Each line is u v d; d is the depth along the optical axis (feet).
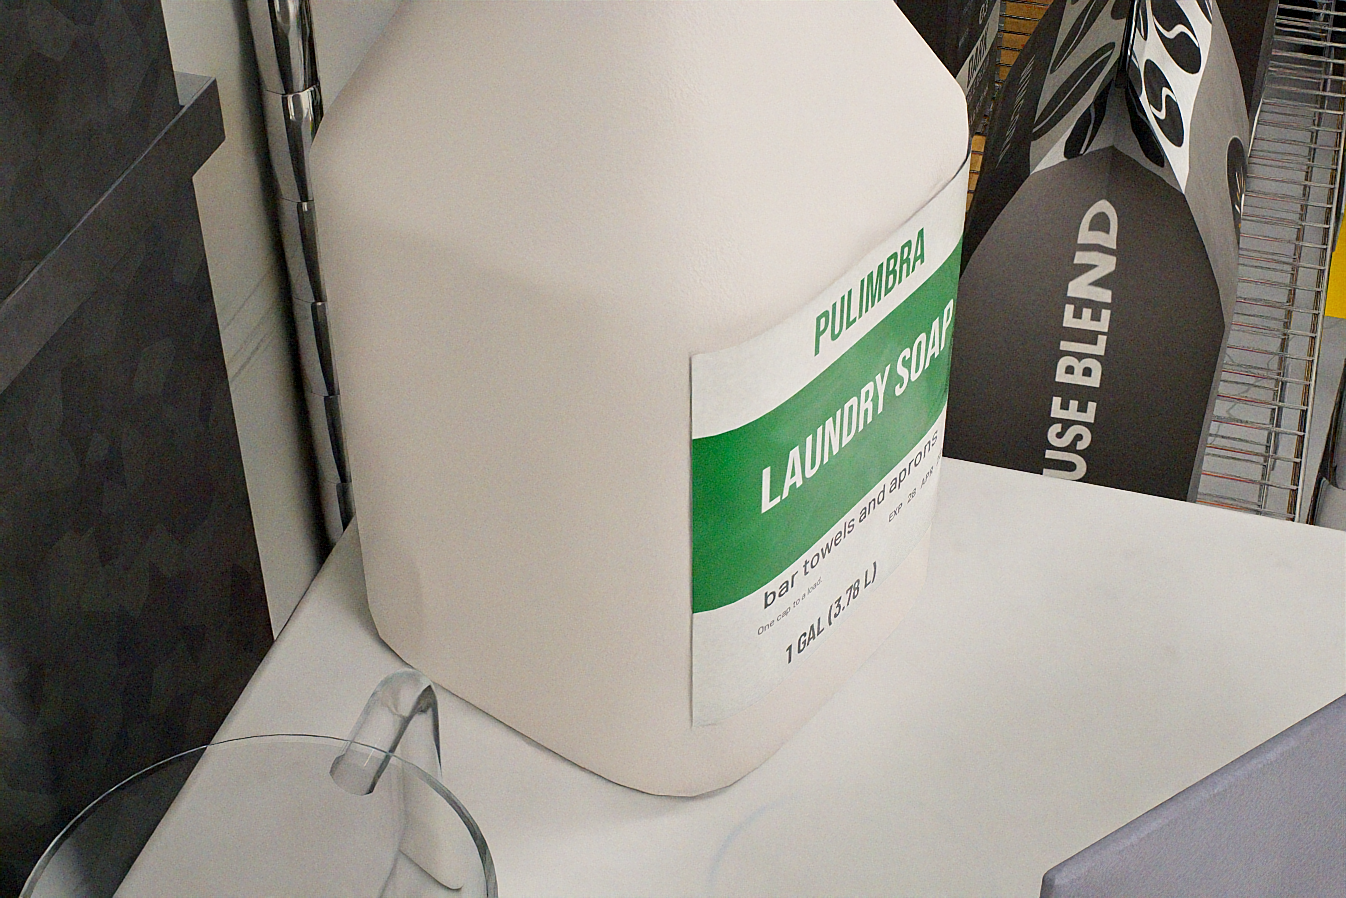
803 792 2.040
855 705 2.127
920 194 1.829
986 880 1.957
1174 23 2.933
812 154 1.720
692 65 1.652
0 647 2.148
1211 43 3.055
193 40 2.639
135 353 2.279
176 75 2.334
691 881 1.958
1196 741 2.086
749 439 1.760
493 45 1.703
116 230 2.182
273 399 3.064
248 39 2.782
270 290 2.987
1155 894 1.496
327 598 2.251
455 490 1.927
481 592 1.990
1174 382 2.934
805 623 1.980
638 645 1.897
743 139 1.673
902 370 1.935
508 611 1.978
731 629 1.888
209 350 2.448
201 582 2.540
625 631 1.893
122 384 2.264
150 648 2.442
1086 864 1.415
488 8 1.704
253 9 2.701
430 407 1.882
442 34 1.734
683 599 1.853
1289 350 7.150
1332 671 2.158
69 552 2.221
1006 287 2.909
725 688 1.932
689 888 1.952
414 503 1.982
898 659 2.175
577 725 2.010
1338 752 1.546
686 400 1.712
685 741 1.968
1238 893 1.580
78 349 2.162
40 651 2.200
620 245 1.663
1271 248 7.613
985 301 2.926
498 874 1.966
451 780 2.054
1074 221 2.867
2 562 2.096
